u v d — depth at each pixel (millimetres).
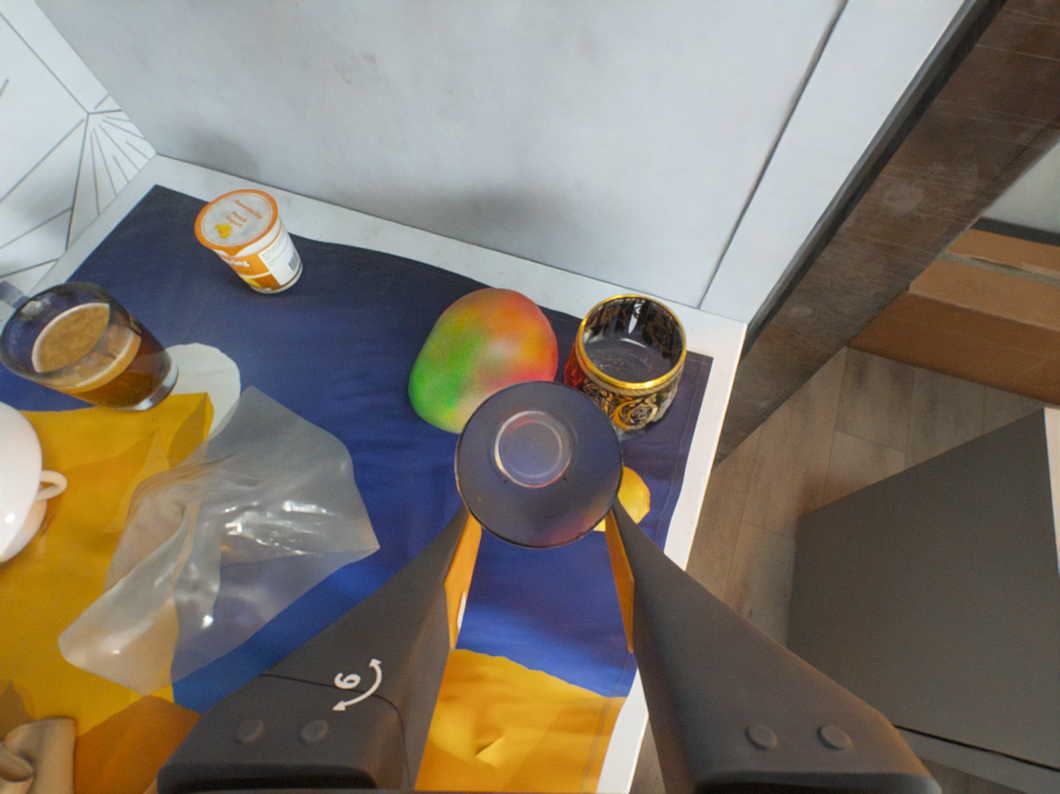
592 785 318
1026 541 626
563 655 335
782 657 106
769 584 1217
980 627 659
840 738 85
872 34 238
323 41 357
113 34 426
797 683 98
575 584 366
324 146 452
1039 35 257
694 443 406
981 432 1347
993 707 610
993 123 296
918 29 231
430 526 386
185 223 517
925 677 728
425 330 456
